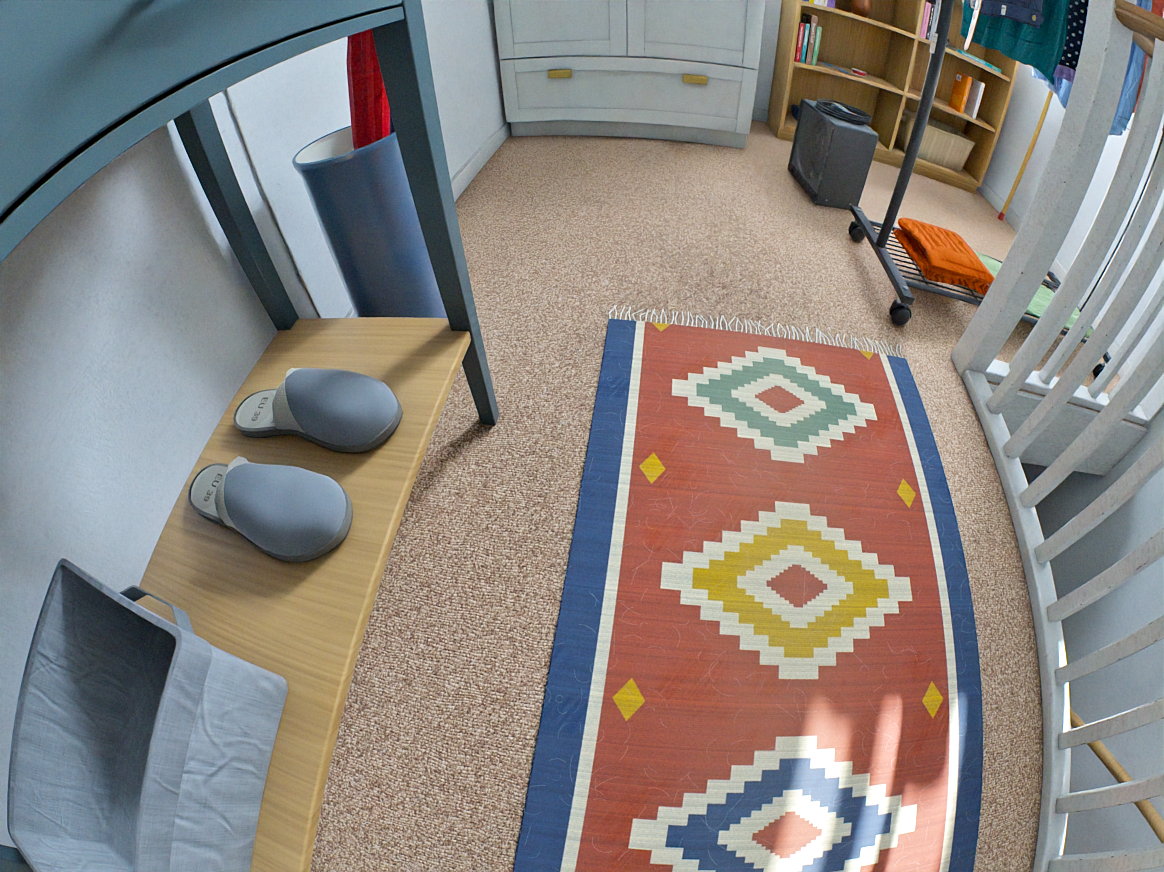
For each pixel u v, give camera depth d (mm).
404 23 306
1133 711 256
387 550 472
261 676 335
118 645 339
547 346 936
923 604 593
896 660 551
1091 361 469
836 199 1278
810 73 1588
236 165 527
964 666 525
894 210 904
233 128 491
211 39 136
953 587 601
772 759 498
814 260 1114
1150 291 679
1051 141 1000
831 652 572
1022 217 1340
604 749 524
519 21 1264
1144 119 193
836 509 699
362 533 474
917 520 676
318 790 323
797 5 1171
